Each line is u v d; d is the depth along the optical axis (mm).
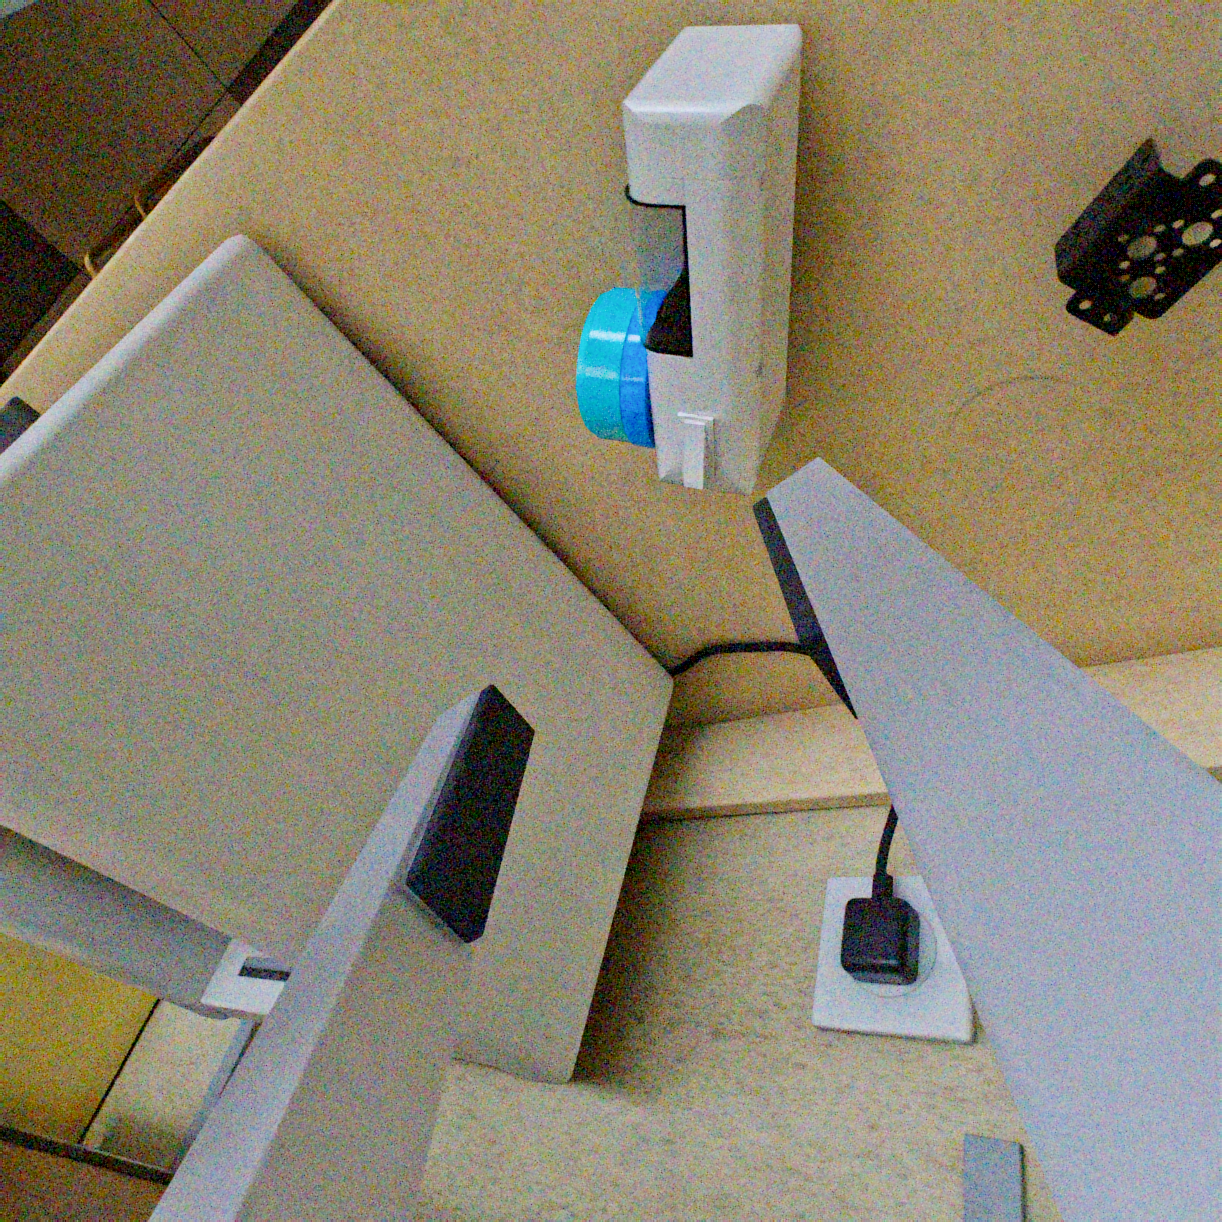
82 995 839
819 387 377
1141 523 387
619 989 547
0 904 549
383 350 428
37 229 1612
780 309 318
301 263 399
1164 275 279
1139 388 337
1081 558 412
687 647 558
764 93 238
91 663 295
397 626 402
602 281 365
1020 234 304
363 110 333
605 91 304
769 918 512
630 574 515
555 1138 507
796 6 269
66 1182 494
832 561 60
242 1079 54
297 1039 54
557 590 498
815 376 373
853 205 312
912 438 385
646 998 530
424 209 360
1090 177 284
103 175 1475
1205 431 344
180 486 333
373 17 305
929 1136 390
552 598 493
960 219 306
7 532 283
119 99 1353
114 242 600
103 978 856
